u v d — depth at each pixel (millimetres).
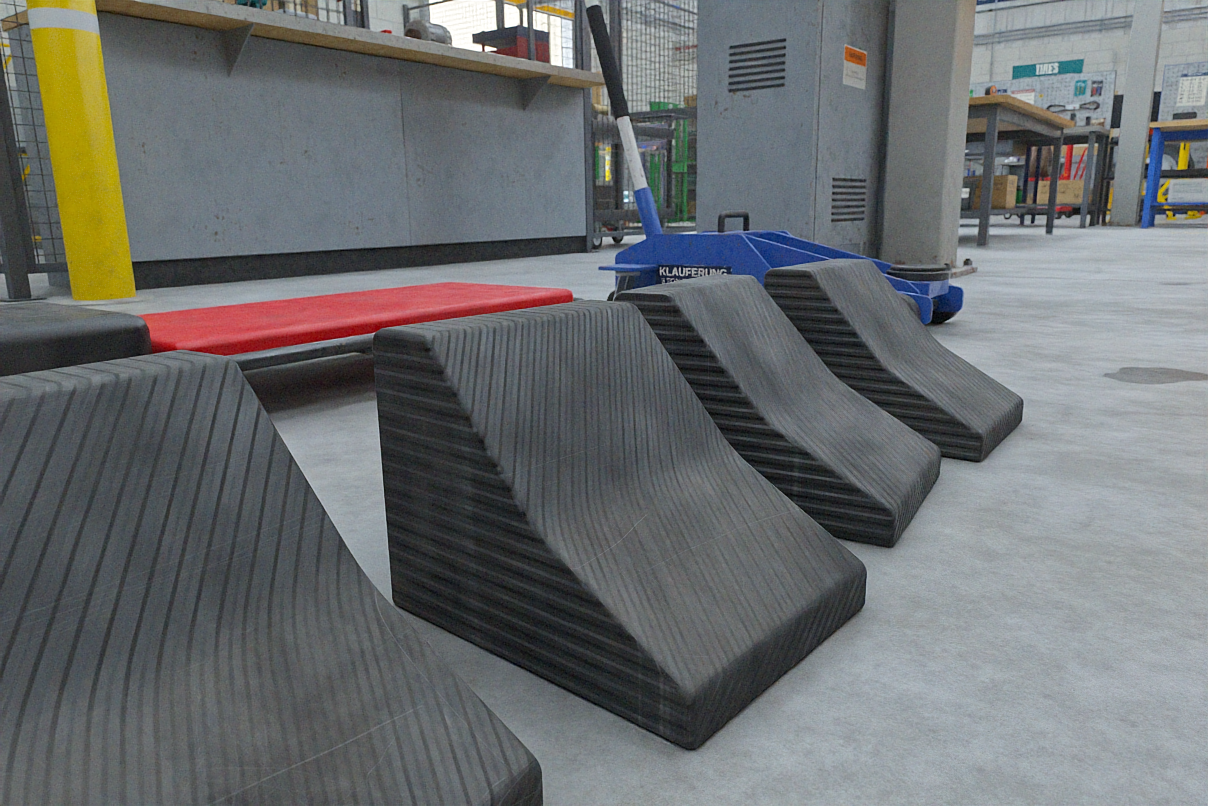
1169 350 1467
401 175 3750
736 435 692
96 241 2457
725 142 2775
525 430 492
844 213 2851
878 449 729
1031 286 2588
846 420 754
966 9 2838
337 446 949
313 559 388
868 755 405
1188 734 417
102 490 346
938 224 2938
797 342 829
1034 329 1728
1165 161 12902
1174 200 7453
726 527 521
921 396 874
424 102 3803
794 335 835
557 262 4058
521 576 468
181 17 2837
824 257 1737
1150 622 528
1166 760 398
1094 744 410
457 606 515
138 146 2855
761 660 448
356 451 929
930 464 759
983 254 4164
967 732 421
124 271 2530
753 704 448
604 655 435
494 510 474
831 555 539
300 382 1308
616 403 554
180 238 3005
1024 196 8871
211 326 1106
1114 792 377
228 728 313
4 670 289
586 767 399
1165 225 8120
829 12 2570
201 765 298
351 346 1119
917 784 384
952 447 864
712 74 2757
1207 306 2050
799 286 932
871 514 647
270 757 310
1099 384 1206
